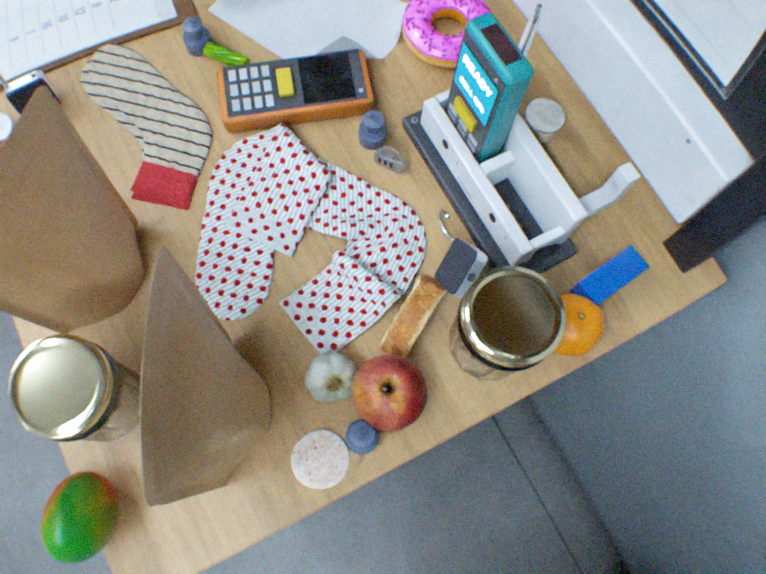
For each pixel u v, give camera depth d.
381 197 0.658
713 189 0.521
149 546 0.557
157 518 0.564
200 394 0.445
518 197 0.647
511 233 0.590
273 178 0.653
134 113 0.687
